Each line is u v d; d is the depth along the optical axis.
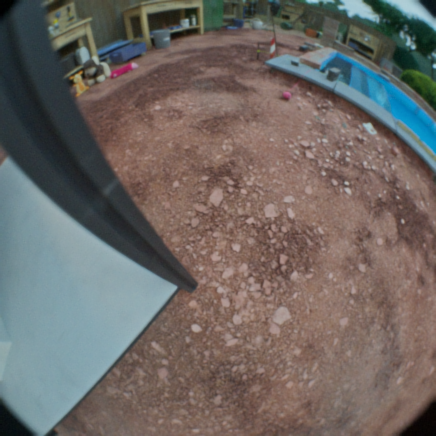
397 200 0.686
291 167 0.758
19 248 0.337
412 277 0.480
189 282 0.439
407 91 2.127
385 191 0.698
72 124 0.054
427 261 0.501
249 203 0.668
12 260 0.315
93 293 0.307
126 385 0.355
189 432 0.272
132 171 0.748
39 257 0.333
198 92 1.078
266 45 1.988
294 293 0.515
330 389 0.327
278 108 0.989
